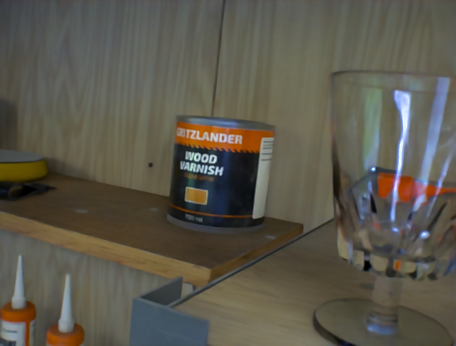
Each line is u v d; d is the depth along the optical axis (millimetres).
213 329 211
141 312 205
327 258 332
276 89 600
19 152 745
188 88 655
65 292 692
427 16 518
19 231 498
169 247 446
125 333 736
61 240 472
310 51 578
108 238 454
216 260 423
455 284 303
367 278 298
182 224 520
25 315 744
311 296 260
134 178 706
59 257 785
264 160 523
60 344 681
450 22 509
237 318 224
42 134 781
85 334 773
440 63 517
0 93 817
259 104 612
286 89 595
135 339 208
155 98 679
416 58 527
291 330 217
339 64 564
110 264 738
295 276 289
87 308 767
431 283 300
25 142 799
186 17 648
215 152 499
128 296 728
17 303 749
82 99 738
